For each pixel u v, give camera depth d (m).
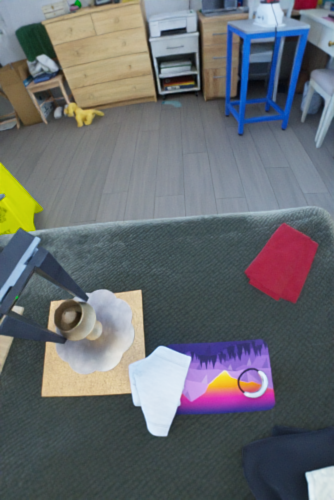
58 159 1.985
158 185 1.613
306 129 1.829
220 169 1.634
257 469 0.316
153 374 0.420
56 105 2.618
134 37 1.817
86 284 0.568
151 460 0.359
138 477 0.346
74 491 0.340
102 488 0.340
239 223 0.608
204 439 0.370
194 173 1.639
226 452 0.354
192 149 1.800
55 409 0.419
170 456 0.360
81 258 0.612
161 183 1.621
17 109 2.358
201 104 2.226
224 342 0.459
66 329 0.275
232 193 1.495
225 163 1.665
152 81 2.164
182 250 0.588
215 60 1.889
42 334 0.232
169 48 1.892
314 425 0.356
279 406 0.383
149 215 1.473
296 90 2.189
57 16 1.677
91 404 0.420
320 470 0.305
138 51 1.918
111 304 0.341
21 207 1.341
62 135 2.237
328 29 1.238
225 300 0.507
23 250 0.205
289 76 2.249
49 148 2.129
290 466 0.319
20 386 0.448
